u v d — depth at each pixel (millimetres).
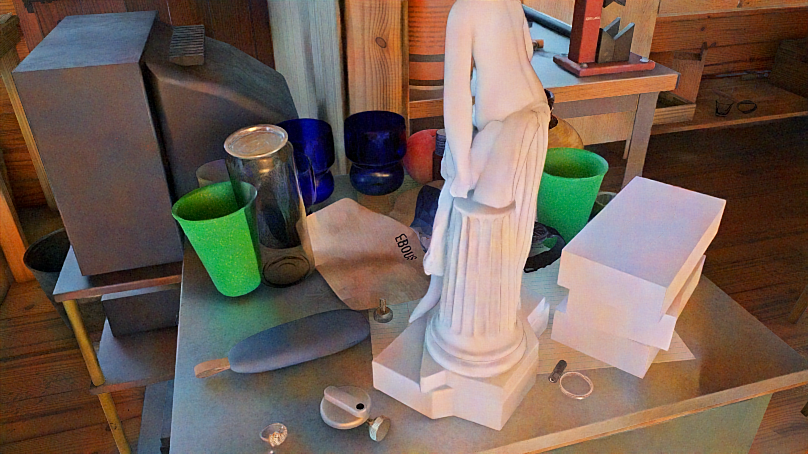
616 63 1057
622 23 2112
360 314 598
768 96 2693
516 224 481
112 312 1100
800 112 2574
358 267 674
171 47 946
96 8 2152
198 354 571
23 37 2151
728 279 1978
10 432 1468
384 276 658
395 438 485
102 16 1074
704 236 544
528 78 450
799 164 2721
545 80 1024
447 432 490
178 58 900
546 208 690
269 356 543
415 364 511
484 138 433
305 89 1370
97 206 900
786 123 3147
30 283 1995
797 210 2363
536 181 482
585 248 518
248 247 619
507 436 486
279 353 545
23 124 2229
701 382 534
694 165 2723
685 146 2905
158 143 880
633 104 1086
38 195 2434
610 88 1030
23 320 1831
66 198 882
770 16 2978
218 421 502
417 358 517
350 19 814
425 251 716
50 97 810
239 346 555
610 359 551
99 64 811
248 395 526
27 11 2100
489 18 417
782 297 1893
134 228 933
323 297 645
